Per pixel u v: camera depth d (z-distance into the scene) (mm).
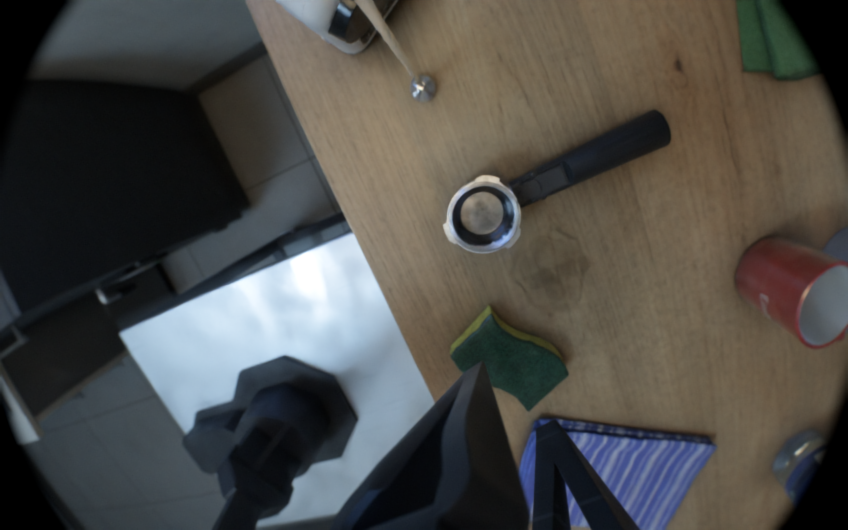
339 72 343
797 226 348
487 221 345
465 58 331
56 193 646
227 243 1380
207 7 781
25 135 596
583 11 310
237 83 1201
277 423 527
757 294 333
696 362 404
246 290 557
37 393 840
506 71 331
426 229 382
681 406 423
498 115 344
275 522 716
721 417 424
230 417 601
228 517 392
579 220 367
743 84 314
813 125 315
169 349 604
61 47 608
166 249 970
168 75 997
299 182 1288
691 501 469
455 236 330
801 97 309
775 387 406
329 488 670
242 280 552
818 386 402
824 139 317
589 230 369
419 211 377
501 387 402
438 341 420
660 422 431
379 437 622
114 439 1778
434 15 322
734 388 410
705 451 419
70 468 1927
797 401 410
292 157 1264
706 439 432
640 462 439
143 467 1820
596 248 374
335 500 679
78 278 646
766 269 324
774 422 422
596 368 415
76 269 647
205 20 828
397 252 392
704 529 486
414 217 379
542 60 326
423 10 321
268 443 527
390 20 325
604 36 315
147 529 2011
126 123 873
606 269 380
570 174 328
